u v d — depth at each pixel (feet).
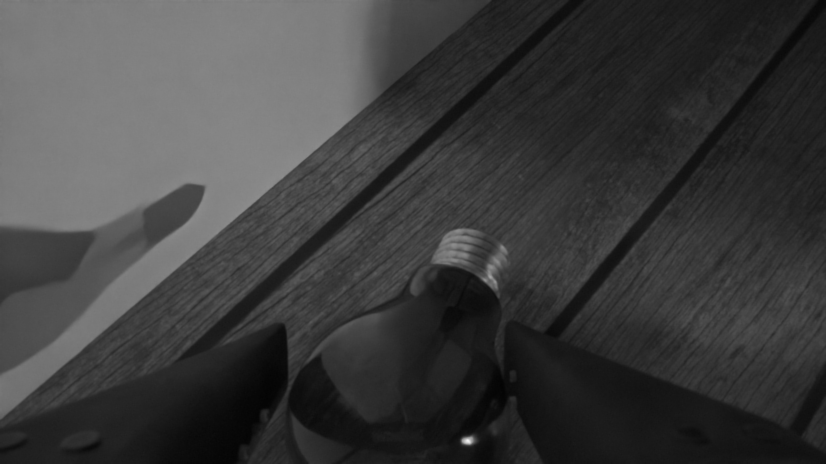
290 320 0.877
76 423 0.250
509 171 1.004
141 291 0.849
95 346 0.838
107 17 0.469
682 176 1.033
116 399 0.283
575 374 0.331
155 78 0.561
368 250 0.929
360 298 0.900
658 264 0.967
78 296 0.726
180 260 0.877
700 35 1.155
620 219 0.991
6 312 0.636
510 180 0.998
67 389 0.814
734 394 0.899
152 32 0.517
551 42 1.114
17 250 0.580
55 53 0.455
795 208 1.031
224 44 0.606
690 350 0.918
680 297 0.949
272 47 0.676
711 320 0.940
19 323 0.669
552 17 1.137
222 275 0.893
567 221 0.980
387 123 1.017
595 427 0.273
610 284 0.946
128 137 0.591
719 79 1.120
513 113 1.048
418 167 0.991
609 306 0.932
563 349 0.383
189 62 0.583
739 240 0.997
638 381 0.310
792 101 1.117
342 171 0.975
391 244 0.936
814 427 0.892
